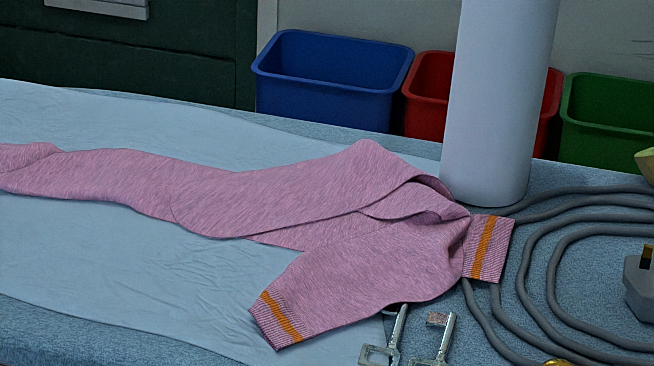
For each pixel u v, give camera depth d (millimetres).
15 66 2795
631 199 949
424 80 2247
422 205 888
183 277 836
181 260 854
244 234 881
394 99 2125
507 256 881
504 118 899
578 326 805
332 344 777
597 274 867
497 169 920
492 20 865
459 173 932
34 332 778
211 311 804
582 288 851
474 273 844
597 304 835
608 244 902
